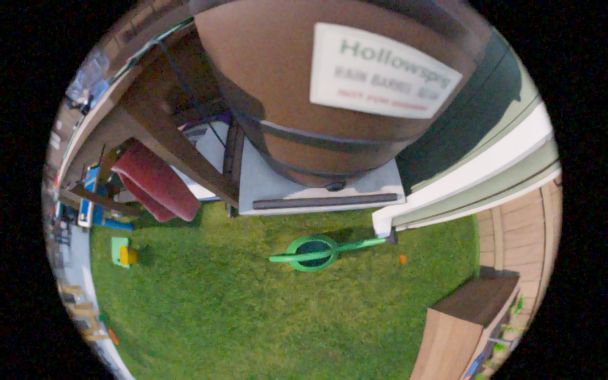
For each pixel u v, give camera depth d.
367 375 0.584
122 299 0.607
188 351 0.588
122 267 0.718
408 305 0.751
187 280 0.777
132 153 0.217
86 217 0.400
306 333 0.719
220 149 0.642
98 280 0.593
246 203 0.532
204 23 0.076
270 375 0.599
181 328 0.657
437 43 0.051
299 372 0.618
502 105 0.103
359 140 0.217
